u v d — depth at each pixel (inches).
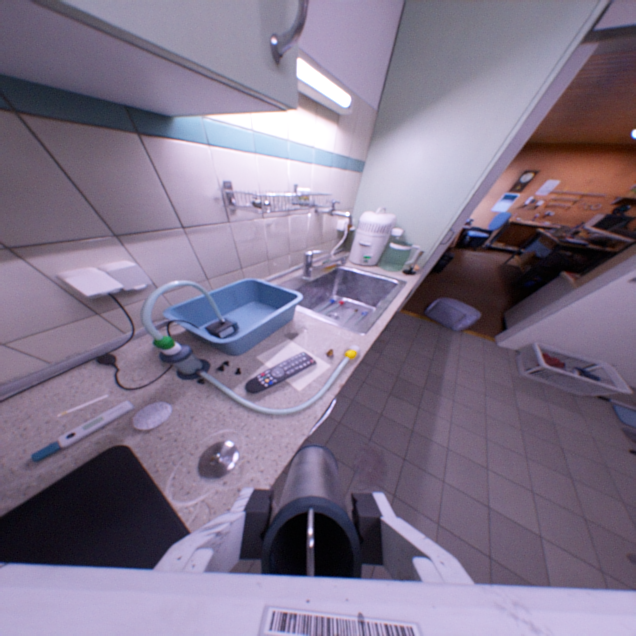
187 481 12.41
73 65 7.87
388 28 25.93
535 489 37.57
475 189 34.33
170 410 15.68
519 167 158.55
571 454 43.28
